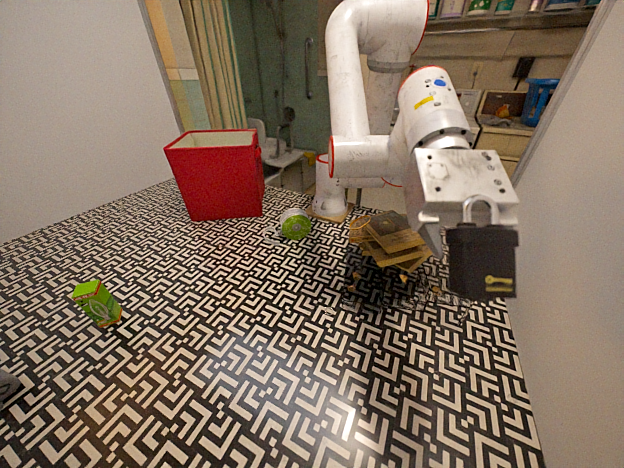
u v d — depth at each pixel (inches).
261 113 111.84
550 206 19.74
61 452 13.79
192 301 22.85
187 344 19.26
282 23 89.53
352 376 17.29
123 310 21.96
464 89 70.20
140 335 19.90
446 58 73.95
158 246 29.97
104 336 19.81
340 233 32.52
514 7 62.65
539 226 20.57
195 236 31.81
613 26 17.92
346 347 19.10
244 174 31.72
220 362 18.08
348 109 17.05
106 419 15.10
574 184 17.47
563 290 15.69
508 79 70.20
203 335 19.92
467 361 18.21
